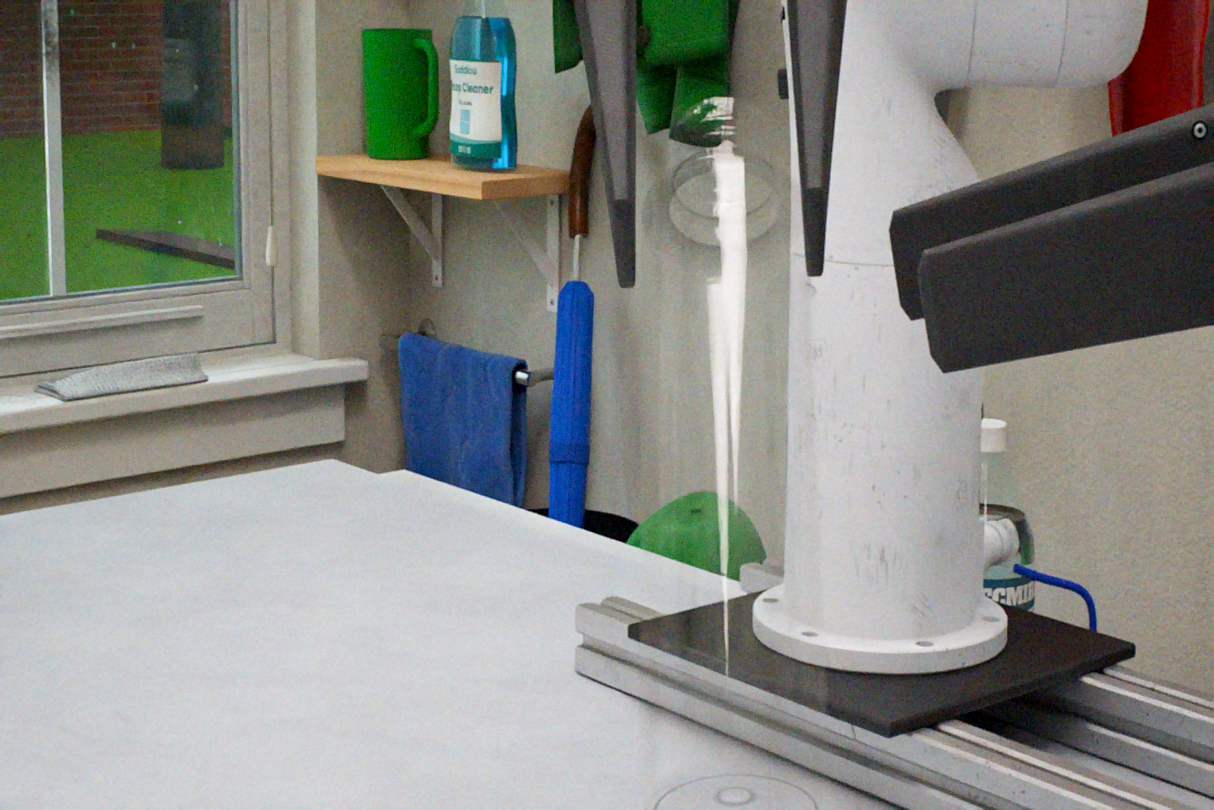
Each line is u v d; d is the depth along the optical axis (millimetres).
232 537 1404
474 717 1081
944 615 1031
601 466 2608
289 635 1207
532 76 2646
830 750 1001
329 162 2735
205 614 1244
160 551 1371
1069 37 988
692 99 2266
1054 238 419
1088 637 1070
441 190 2551
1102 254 418
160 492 1518
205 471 2723
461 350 2688
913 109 995
